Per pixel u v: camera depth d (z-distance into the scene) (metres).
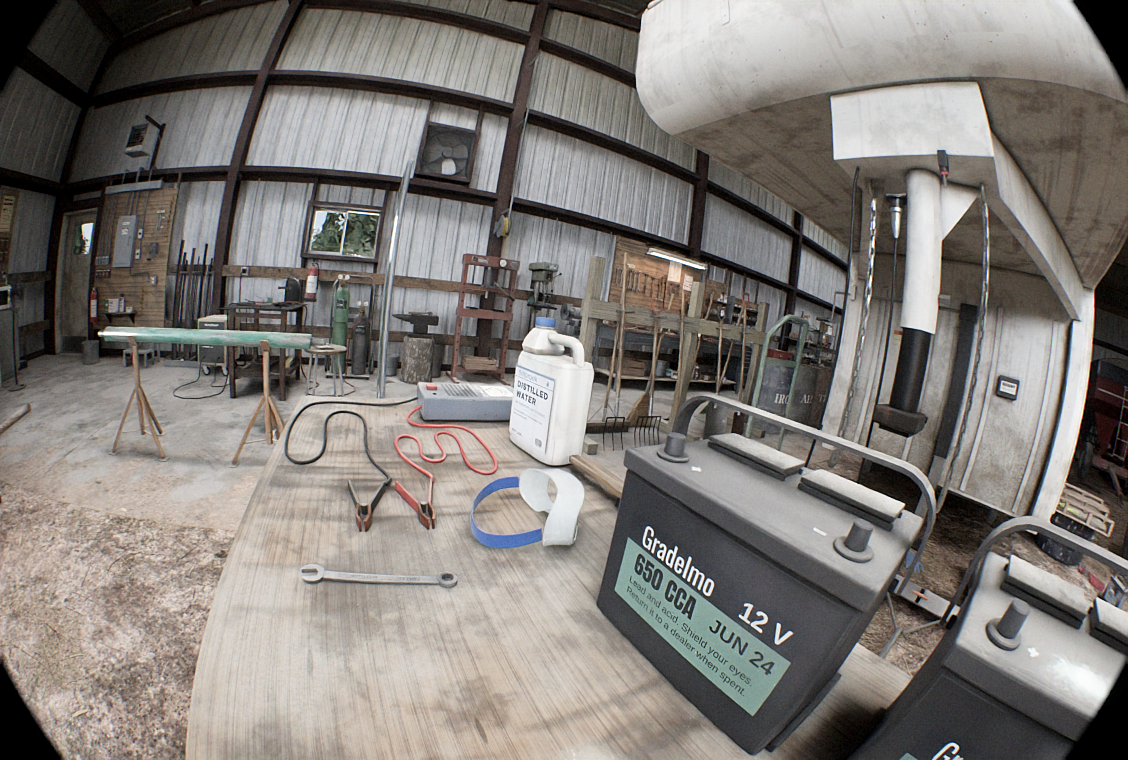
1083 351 0.756
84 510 0.758
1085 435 3.412
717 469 0.341
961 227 1.204
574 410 0.789
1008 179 0.532
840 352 2.532
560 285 5.868
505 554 0.487
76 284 2.261
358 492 0.561
